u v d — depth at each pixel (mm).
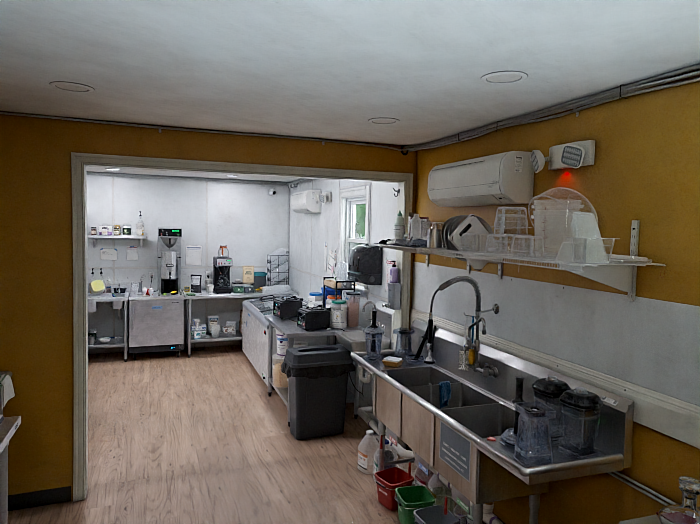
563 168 2734
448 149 3804
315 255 6927
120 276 7471
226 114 3175
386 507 3528
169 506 3516
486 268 3373
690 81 2100
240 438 4613
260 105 2909
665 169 2214
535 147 2946
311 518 3397
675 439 2181
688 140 2124
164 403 5463
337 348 4808
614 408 2372
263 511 3468
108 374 6457
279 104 2872
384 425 3675
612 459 2311
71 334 3509
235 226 7956
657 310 2245
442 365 3756
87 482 3709
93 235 7112
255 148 3828
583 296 2618
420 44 1885
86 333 3565
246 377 6414
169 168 3634
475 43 1866
